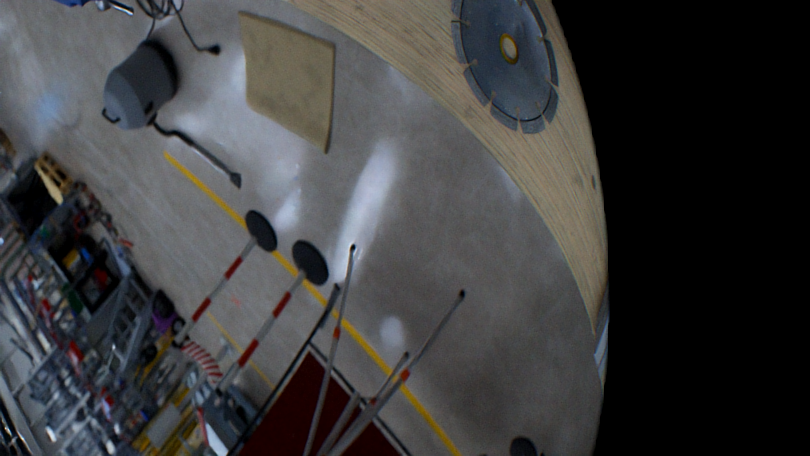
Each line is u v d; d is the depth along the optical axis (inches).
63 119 188.52
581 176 3.92
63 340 473.92
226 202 101.54
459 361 52.30
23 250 344.76
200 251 140.72
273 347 133.05
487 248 36.89
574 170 4.37
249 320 138.65
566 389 25.32
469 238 39.57
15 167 618.39
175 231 151.01
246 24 55.83
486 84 7.41
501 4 5.09
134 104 78.47
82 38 110.98
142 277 262.58
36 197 374.30
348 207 61.48
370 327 74.53
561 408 27.17
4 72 237.59
